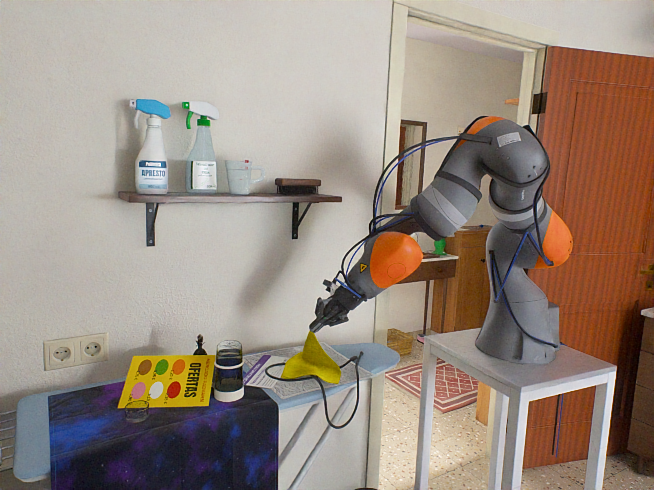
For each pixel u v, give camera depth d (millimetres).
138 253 1323
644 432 2341
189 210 1380
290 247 1576
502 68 4280
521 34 1994
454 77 3992
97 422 1065
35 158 1166
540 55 2126
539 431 2384
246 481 1145
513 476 1313
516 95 4434
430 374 1632
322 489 1807
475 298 4114
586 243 2291
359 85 1625
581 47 2239
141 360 1230
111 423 1062
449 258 3817
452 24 1825
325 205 1625
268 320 1574
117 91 1237
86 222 1244
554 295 2279
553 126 2127
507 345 1450
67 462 931
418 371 3491
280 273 1571
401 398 3084
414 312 4160
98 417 1085
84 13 1175
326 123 1579
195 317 1439
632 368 2499
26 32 1122
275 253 1550
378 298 1799
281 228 1548
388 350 1552
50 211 1198
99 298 1288
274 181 1510
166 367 1220
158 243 1348
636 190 2327
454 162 1195
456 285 3985
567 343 2355
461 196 1160
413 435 2660
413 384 3278
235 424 1107
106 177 1253
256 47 1414
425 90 3847
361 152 1671
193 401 1154
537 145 1103
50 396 1174
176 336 1416
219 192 1420
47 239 1204
